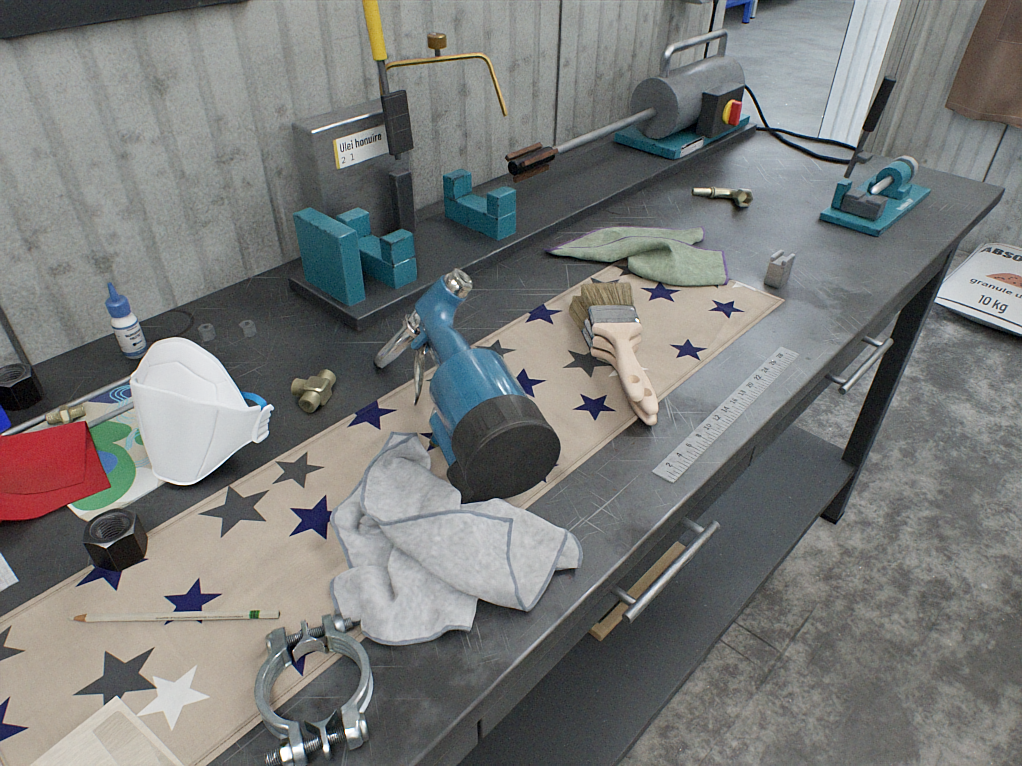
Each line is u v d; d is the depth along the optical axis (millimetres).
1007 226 2867
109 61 823
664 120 1357
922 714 1466
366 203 1071
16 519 680
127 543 636
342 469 748
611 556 665
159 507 707
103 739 528
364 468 750
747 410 829
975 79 2666
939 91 2817
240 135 973
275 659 557
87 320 932
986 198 1290
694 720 1452
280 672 570
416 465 725
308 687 564
